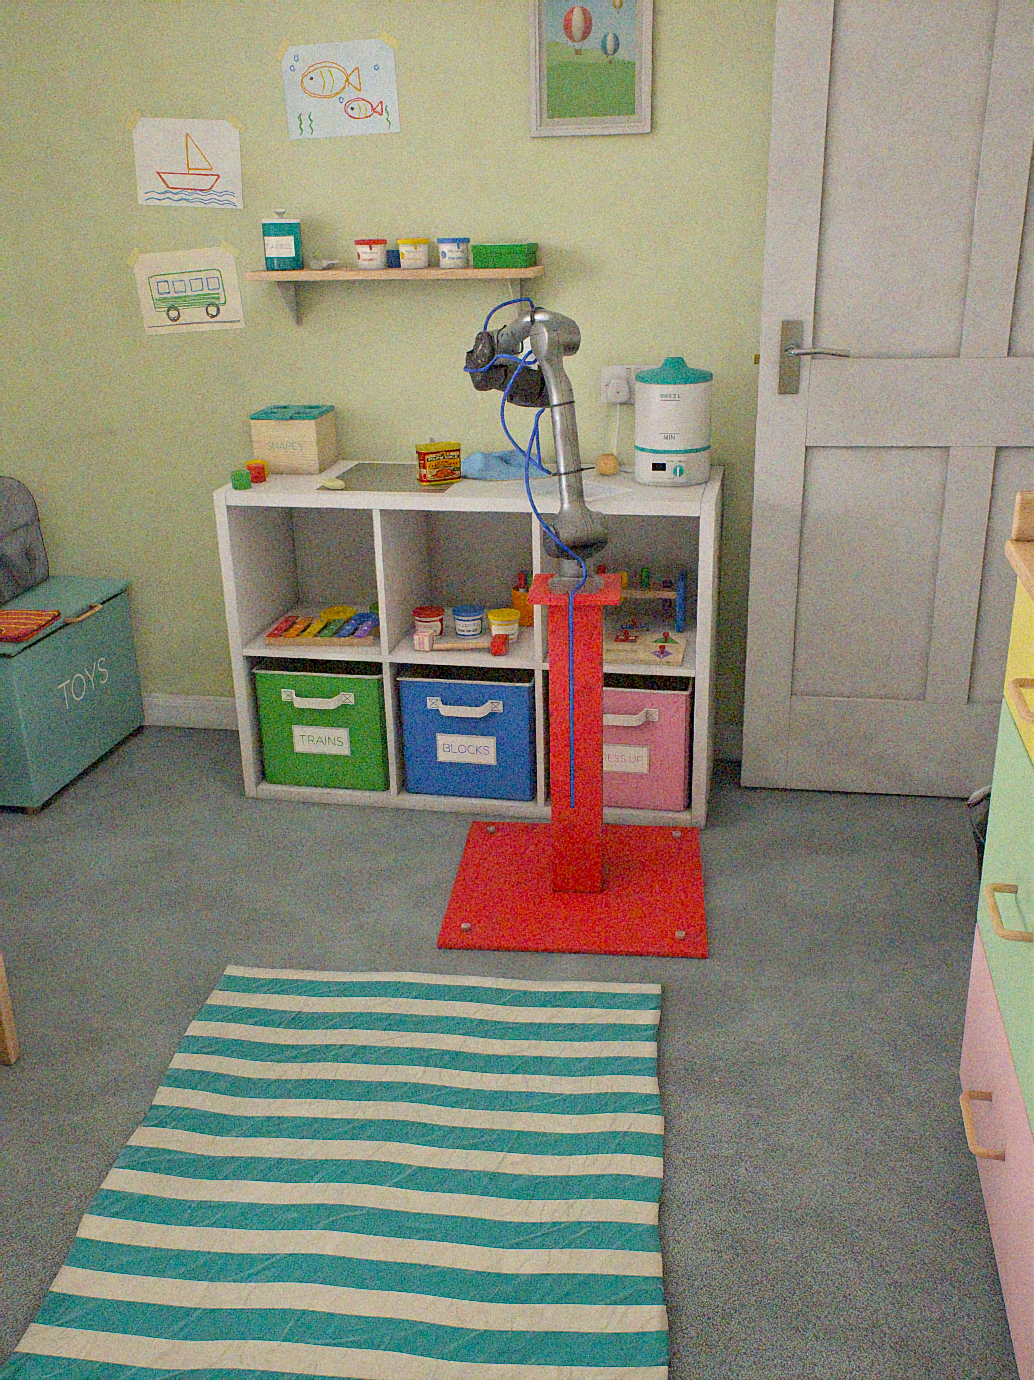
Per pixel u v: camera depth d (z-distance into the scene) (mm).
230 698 3436
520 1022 2192
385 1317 1627
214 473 3228
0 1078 2105
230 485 2867
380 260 2856
